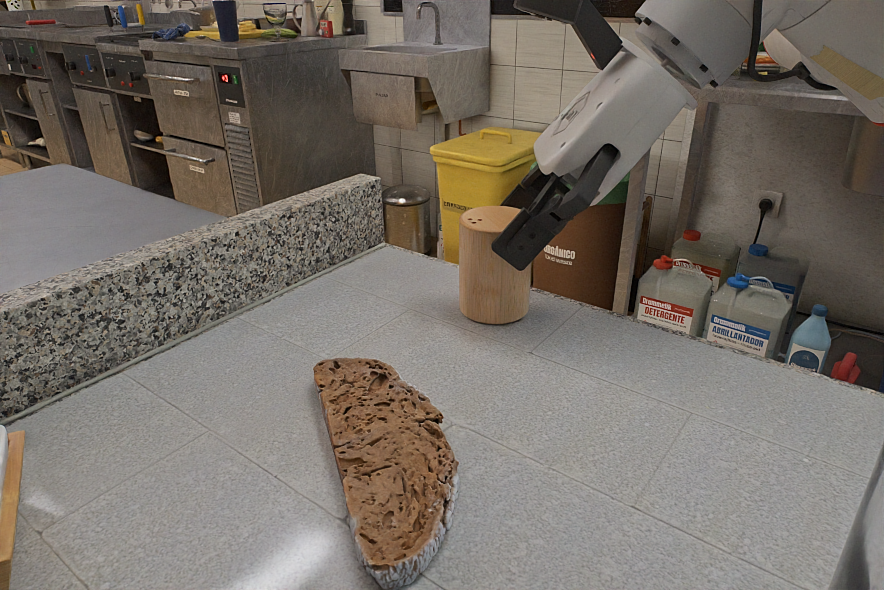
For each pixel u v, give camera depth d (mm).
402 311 525
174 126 2722
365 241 640
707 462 357
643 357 457
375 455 347
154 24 3603
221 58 2354
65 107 3396
